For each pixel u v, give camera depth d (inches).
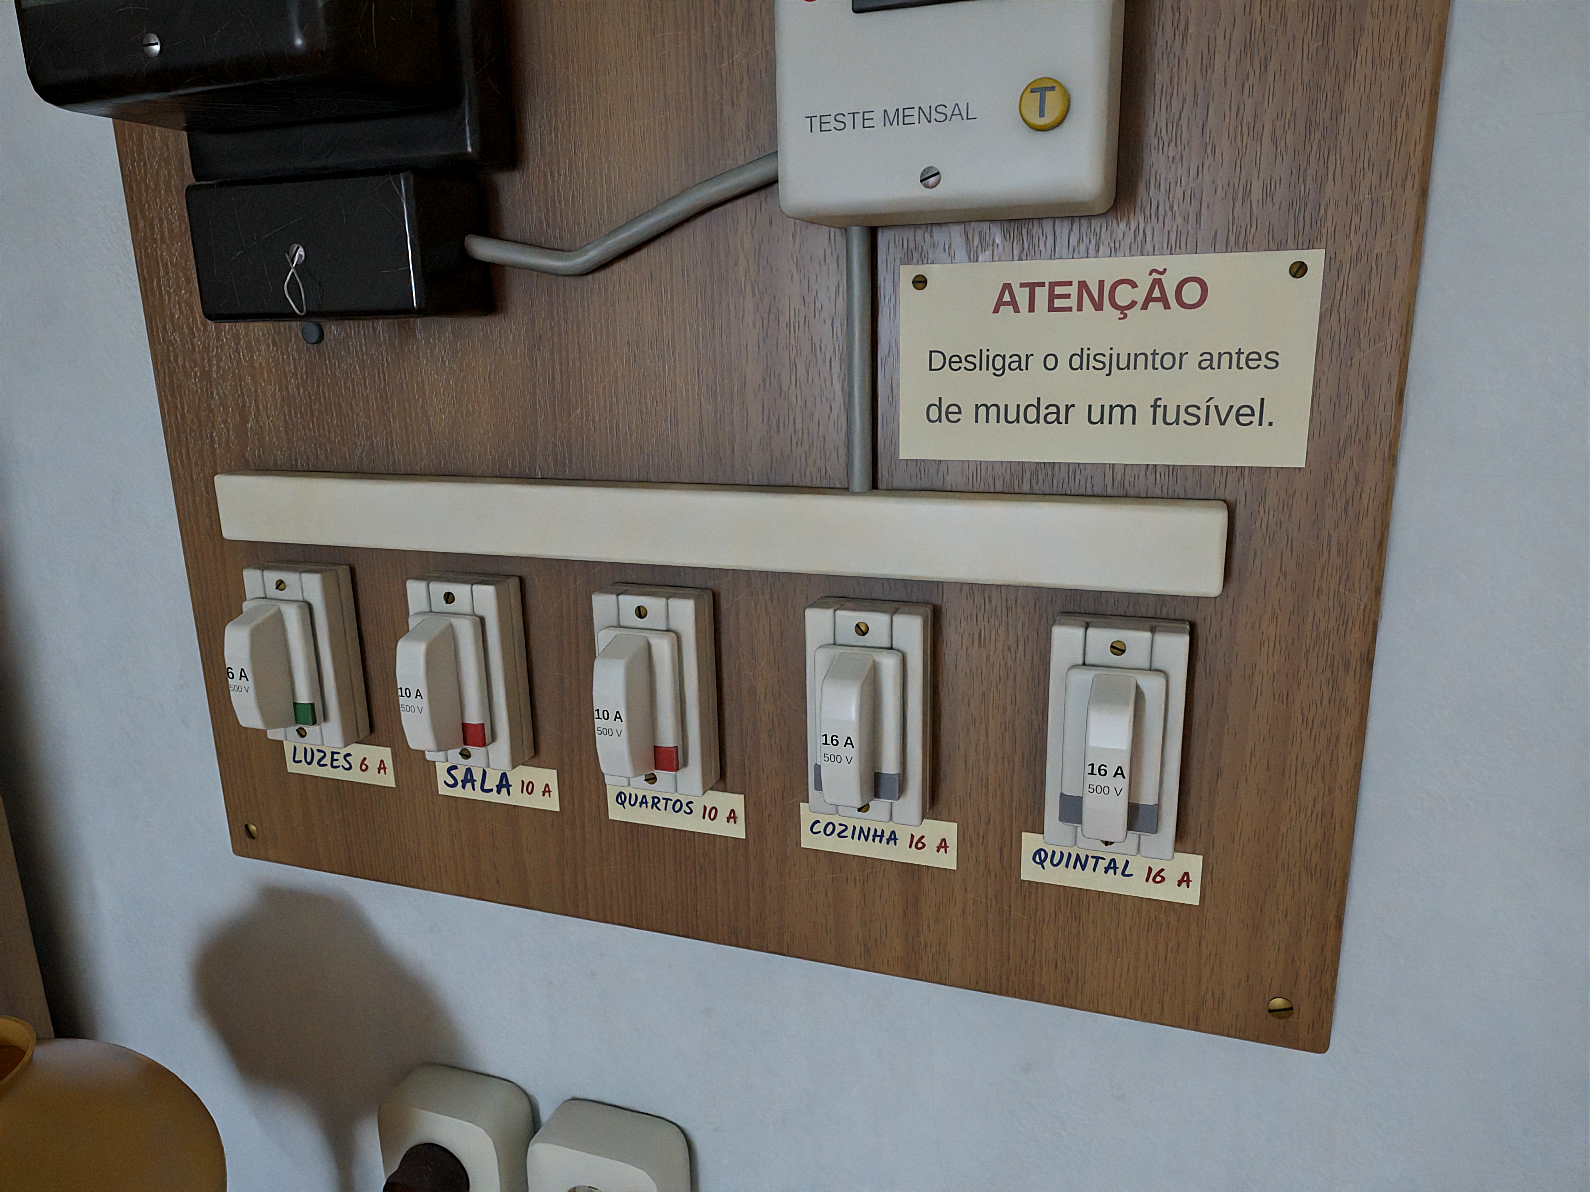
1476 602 16.01
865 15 13.85
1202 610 16.43
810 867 19.84
